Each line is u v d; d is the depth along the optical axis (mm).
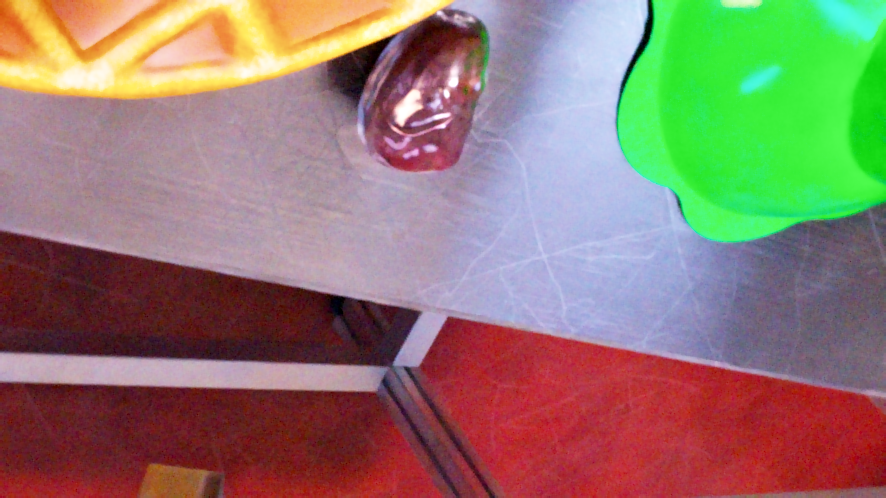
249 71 225
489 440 1942
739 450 2297
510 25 300
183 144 280
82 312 1451
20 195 270
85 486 1624
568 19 307
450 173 321
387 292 337
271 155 293
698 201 367
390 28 233
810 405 2312
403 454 1871
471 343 1785
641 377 2018
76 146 269
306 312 1608
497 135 320
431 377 1792
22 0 198
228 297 1535
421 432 1474
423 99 275
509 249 347
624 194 354
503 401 1898
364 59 288
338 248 320
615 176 348
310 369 1455
